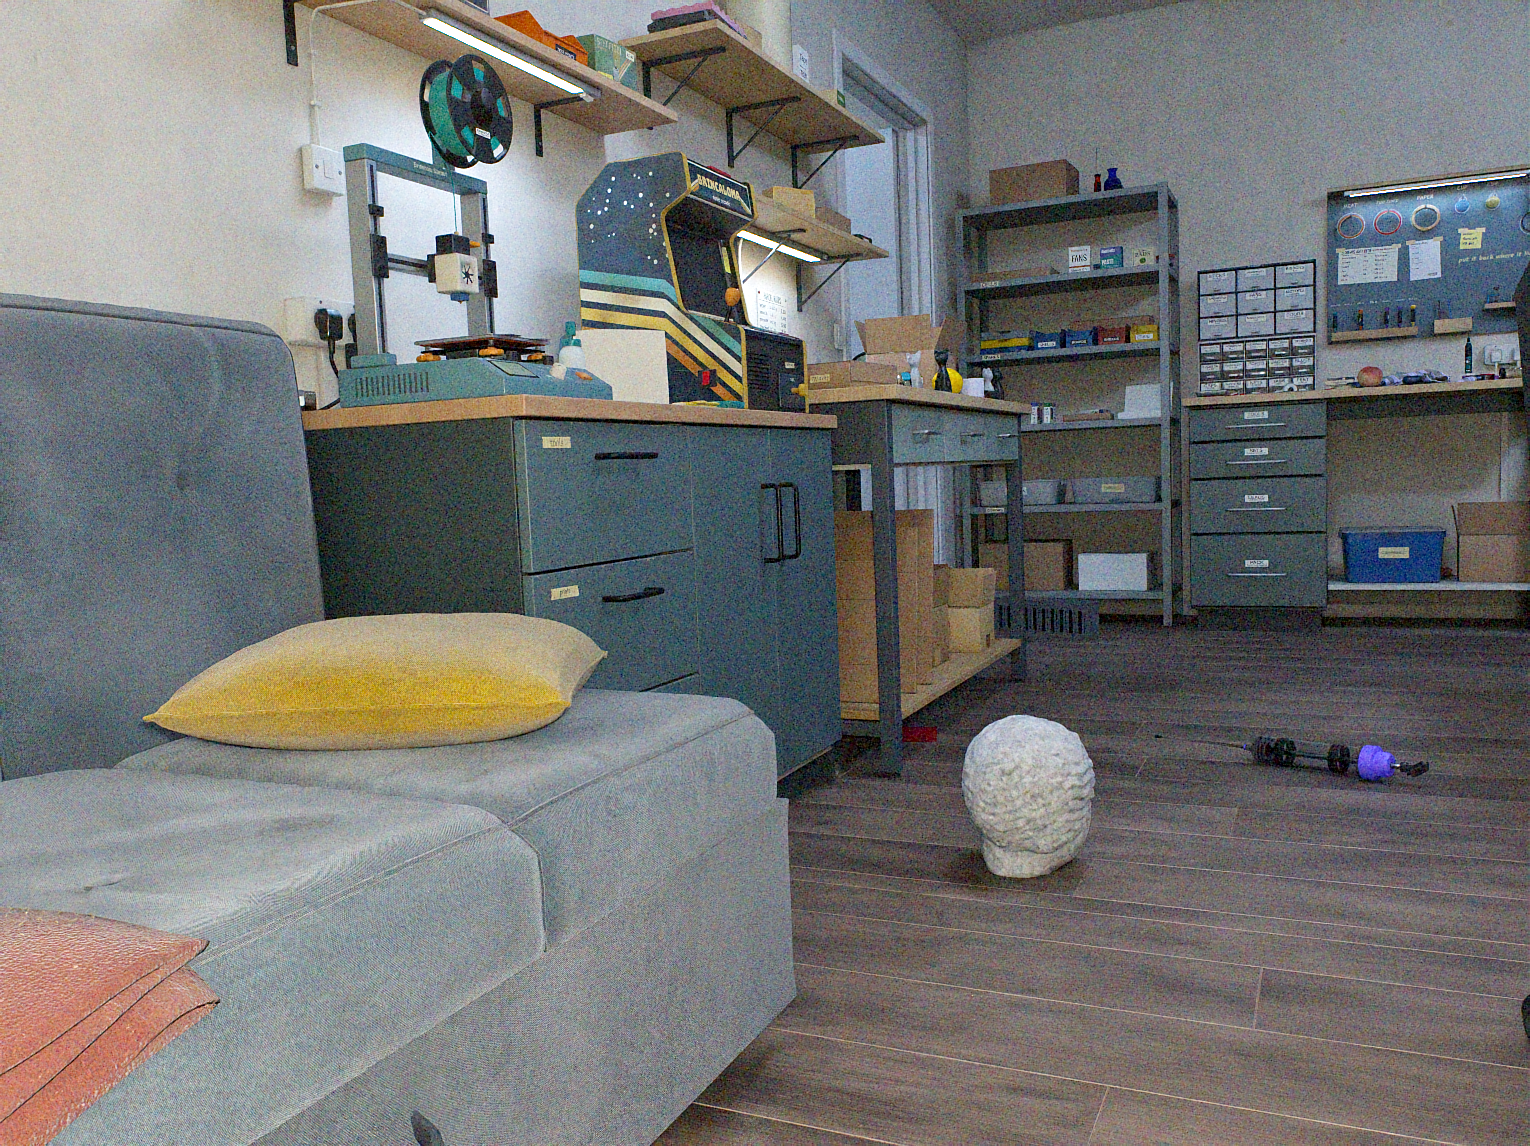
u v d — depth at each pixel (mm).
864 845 2228
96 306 1422
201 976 712
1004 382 5506
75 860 896
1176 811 2361
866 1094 1342
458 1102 903
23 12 1521
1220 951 1688
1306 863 2033
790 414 2381
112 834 946
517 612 1646
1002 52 5371
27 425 1305
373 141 2076
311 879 819
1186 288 5146
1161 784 2559
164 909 767
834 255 3649
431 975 870
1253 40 4949
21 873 874
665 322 2383
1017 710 3383
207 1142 697
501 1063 950
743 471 2216
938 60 5058
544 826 1021
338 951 792
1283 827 2233
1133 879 1990
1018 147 5381
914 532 2947
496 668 1134
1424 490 4847
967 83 5448
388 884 855
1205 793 2478
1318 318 4947
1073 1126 1260
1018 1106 1304
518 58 2167
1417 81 4723
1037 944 1739
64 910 785
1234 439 4595
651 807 1153
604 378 2120
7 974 629
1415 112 4736
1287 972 1611
